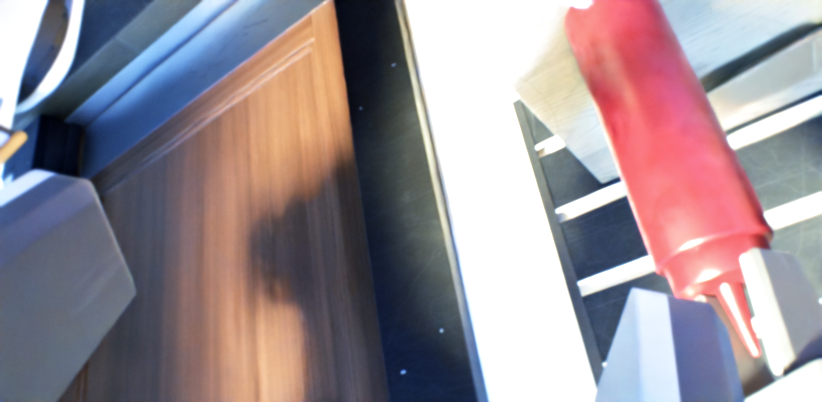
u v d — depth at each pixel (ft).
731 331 0.866
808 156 1.532
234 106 3.831
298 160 3.283
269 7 3.871
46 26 1.547
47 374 0.219
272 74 3.656
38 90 1.628
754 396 0.692
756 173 1.592
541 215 2.001
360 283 2.697
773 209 1.542
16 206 0.210
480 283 2.058
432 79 2.487
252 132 3.623
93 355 3.918
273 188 3.337
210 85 4.005
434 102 2.441
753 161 1.606
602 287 1.790
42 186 0.222
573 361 1.788
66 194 0.220
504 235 2.061
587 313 1.746
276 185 3.329
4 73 1.428
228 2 4.193
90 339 0.239
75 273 0.224
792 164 1.548
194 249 3.606
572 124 1.499
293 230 3.131
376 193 2.365
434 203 2.181
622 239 1.752
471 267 2.099
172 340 3.458
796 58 1.304
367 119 2.527
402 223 2.241
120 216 4.275
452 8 1.084
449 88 2.417
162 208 3.968
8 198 0.214
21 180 0.225
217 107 3.892
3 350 0.199
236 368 3.064
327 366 2.712
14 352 0.203
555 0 0.767
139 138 4.375
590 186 1.863
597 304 1.737
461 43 2.454
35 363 0.213
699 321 0.172
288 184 3.270
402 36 2.563
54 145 4.827
